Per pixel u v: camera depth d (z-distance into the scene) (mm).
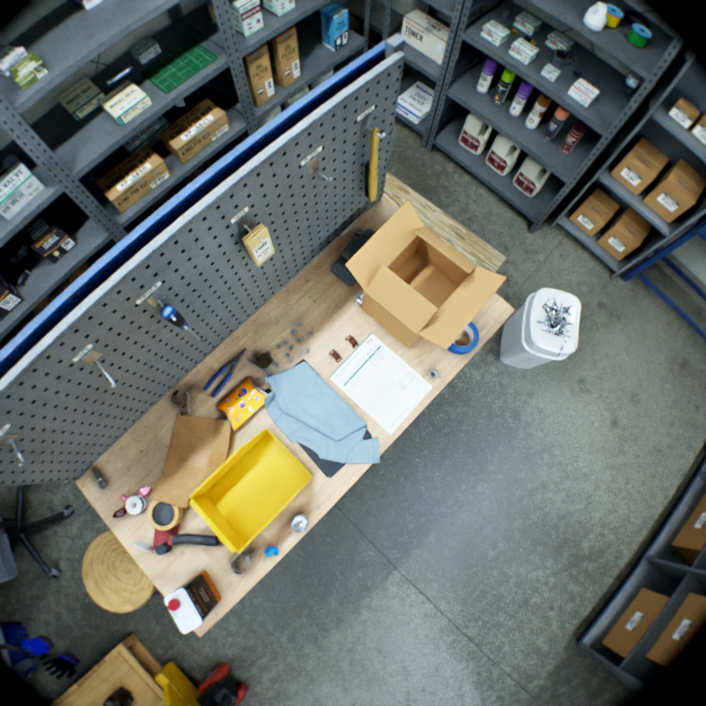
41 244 1726
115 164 2011
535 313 1912
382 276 1206
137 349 978
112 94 1585
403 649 1896
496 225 2507
